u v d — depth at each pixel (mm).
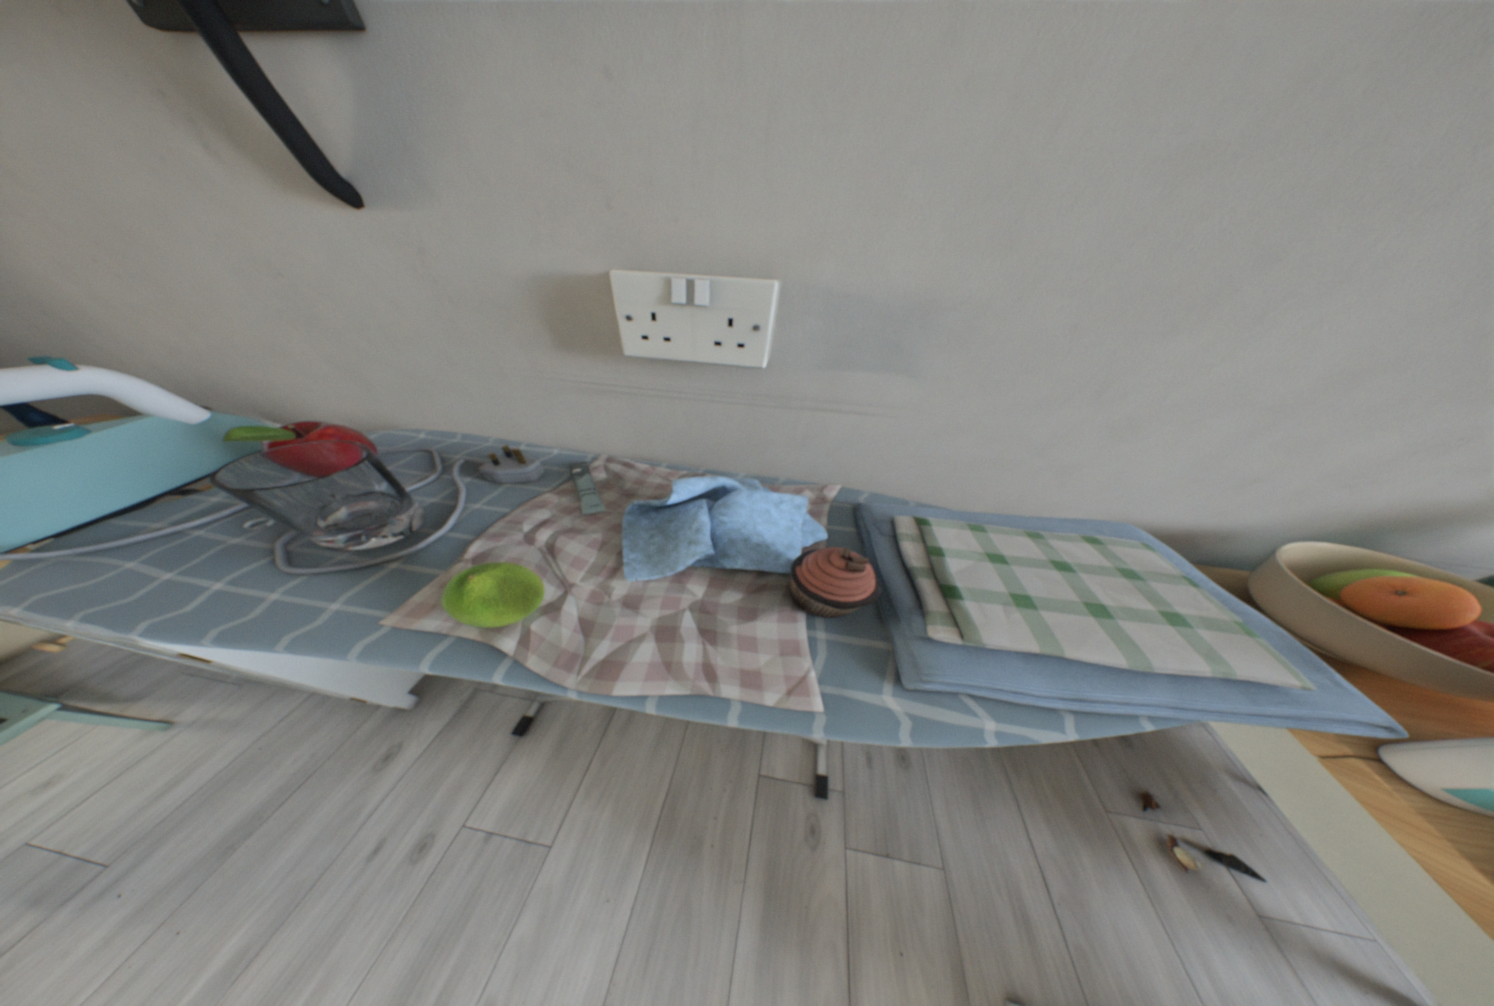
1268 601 379
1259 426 348
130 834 685
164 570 274
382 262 364
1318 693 223
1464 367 287
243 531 312
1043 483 442
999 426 393
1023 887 683
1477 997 250
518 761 811
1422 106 200
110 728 826
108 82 287
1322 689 225
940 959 607
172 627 236
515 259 341
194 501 344
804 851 710
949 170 249
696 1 212
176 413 369
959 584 264
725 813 752
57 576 265
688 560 279
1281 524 432
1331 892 697
